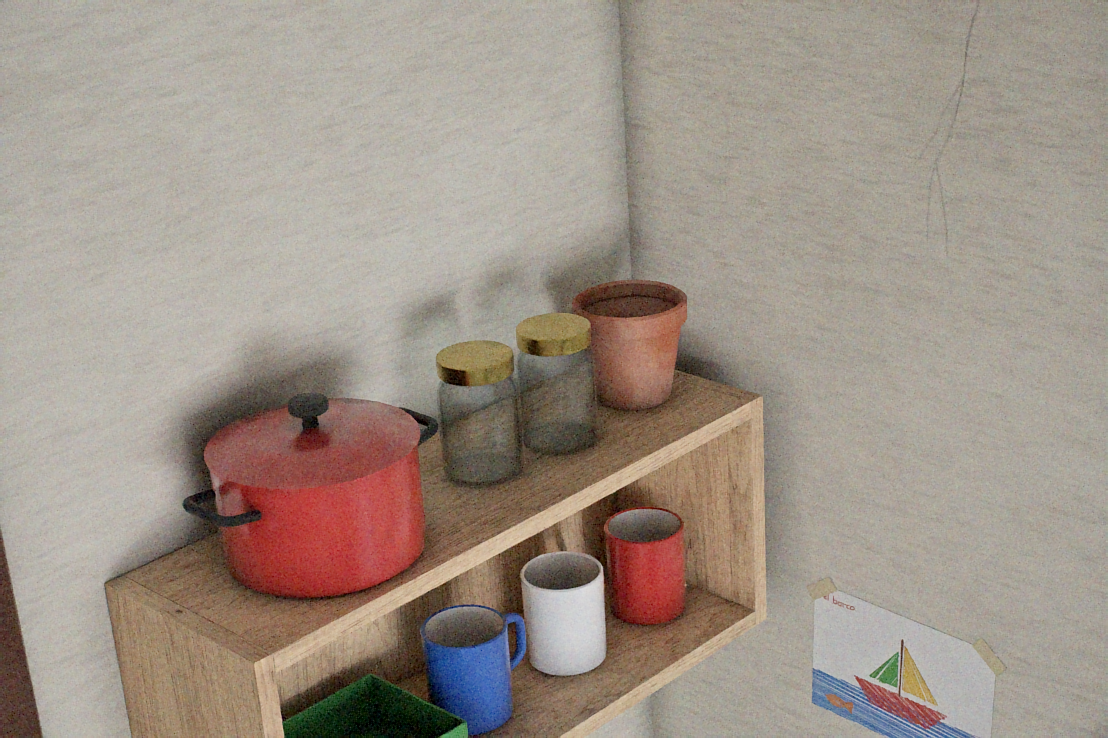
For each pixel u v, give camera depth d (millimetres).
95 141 1426
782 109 1716
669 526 1887
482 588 1849
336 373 1663
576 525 1933
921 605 1798
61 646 1516
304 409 1489
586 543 1952
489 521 1589
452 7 1658
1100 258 1536
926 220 1645
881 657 1857
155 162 1470
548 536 1904
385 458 1471
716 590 1909
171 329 1520
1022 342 1617
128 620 1522
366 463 1462
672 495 1908
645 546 1824
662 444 1709
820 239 1736
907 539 1783
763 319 1819
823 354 1780
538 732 1702
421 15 1634
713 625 1857
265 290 1581
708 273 1850
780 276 1785
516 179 1770
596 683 1772
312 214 1599
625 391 1771
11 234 1392
